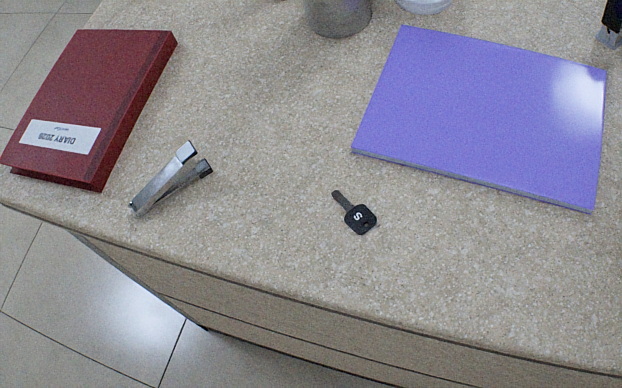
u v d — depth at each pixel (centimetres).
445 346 56.6
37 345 129.3
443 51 52.1
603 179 43.2
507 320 39.1
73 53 61.0
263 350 119.4
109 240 50.7
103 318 130.2
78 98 56.6
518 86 48.4
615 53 49.7
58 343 128.7
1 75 190.7
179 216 49.1
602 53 49.9
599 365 35.8
